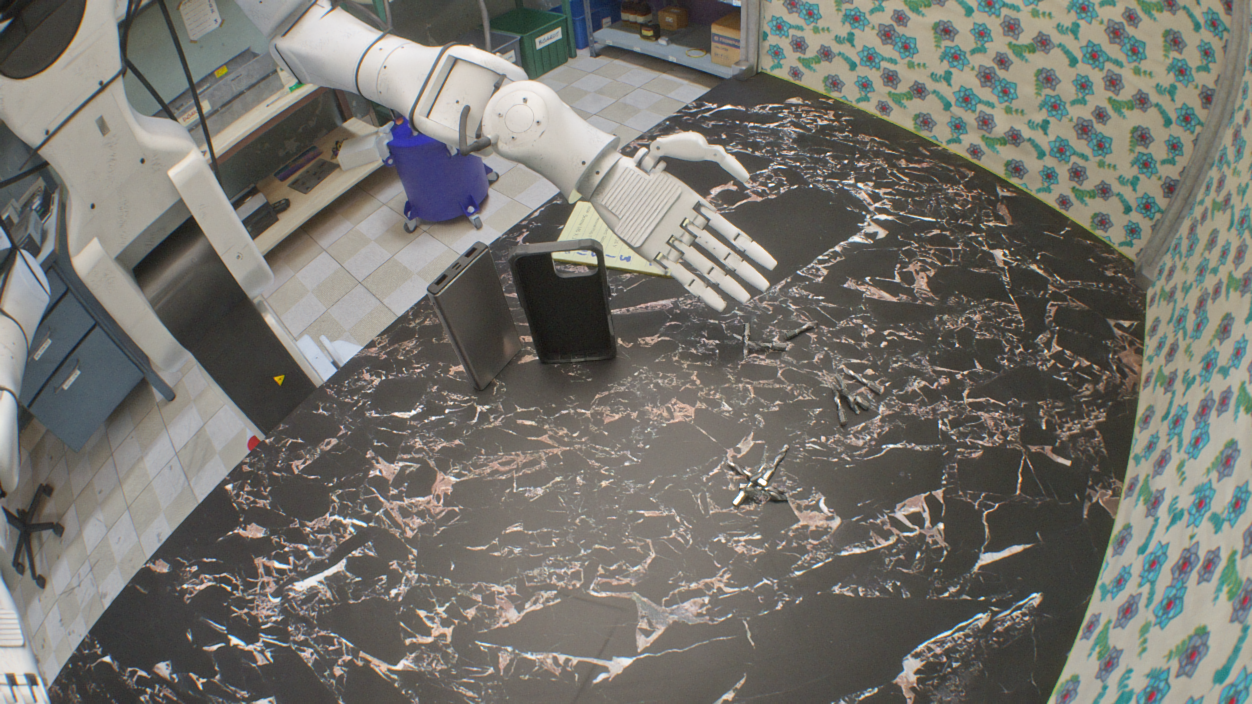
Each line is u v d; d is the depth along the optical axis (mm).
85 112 321
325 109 2237
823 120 831
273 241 1831
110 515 1349
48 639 1013
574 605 442
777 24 844
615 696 392
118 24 1212
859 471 489
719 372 567
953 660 369
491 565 467
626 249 673
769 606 426
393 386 589
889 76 769
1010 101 639
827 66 838
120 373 1364
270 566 468
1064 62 529
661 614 432
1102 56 473
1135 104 472
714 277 530
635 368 578
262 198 1856
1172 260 498
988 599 395
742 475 500
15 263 363
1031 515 433
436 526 492
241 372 638
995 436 489
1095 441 463
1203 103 368
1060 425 483
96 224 396
